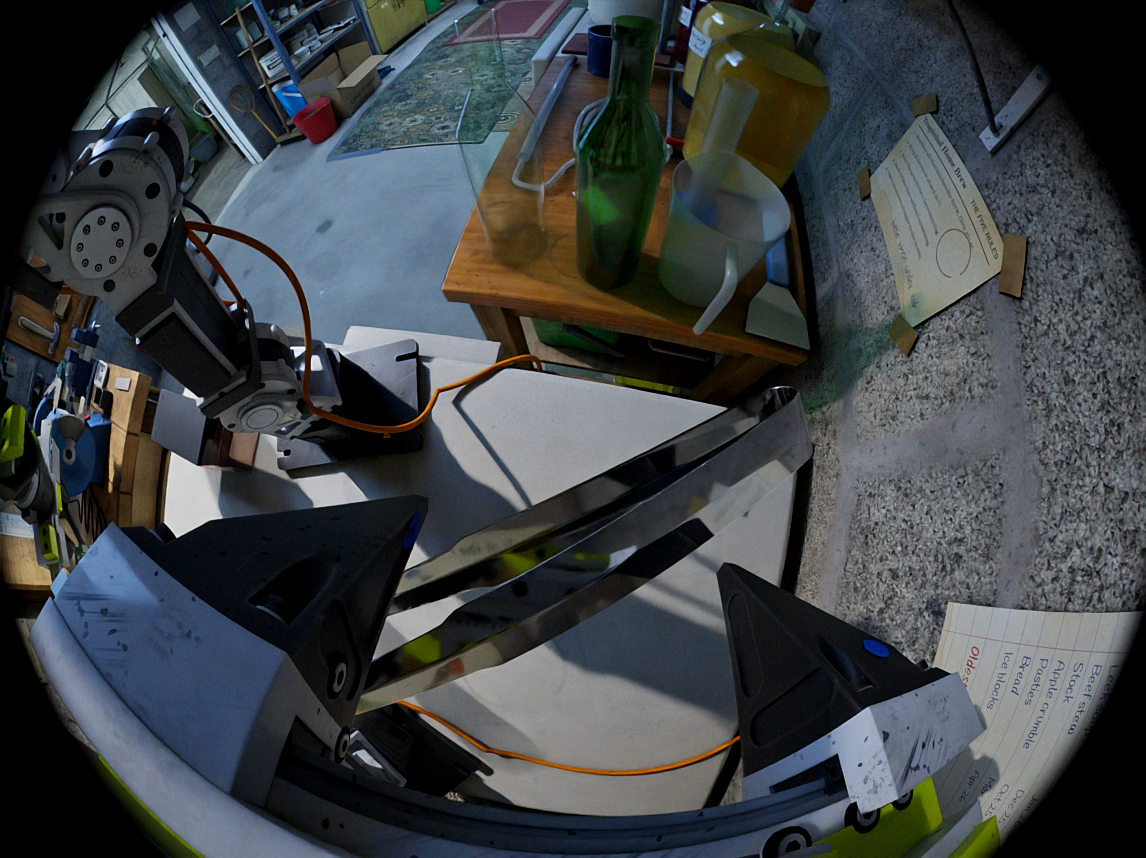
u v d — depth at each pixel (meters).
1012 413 0.135
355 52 1.361
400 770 0.261
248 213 1.495
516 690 0.354
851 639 0.064
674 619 0.370
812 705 0.051
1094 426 0.057
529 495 0.392
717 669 0.358
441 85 1.651
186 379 0.161
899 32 0.125
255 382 0.220
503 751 0.330
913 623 0.195
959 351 0.195
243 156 1.622
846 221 0.364
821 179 0.414
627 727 0.345
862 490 0.316
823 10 0.245
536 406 0.409
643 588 0.376
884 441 0.292
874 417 0.314
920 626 0.186
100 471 0.331
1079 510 0.064
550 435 0.404
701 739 0.340
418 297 1.355
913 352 0.257
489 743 0.339
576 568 0.083
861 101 0.263
